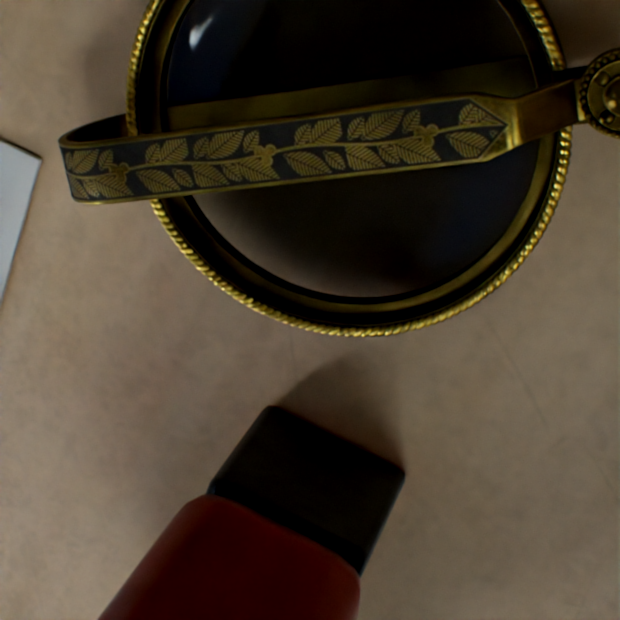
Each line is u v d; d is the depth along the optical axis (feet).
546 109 0.571
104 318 0.765
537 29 0.588
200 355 0.752
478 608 0.747
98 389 0.784
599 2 0.610
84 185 0.648
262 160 0.607
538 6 0.584
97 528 0.822
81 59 0.712
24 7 0.713
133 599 0.559
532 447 0.700
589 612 0.723
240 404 0.754
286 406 0.744
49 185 0.747
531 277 0.668
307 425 0.732
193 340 0.750
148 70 0.668
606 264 0.652
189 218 0.689
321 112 0.590
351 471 0.706
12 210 0.756
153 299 0.749
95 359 0.778
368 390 0.722
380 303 0.669
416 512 0.739
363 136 0.586
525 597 0.734
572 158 0.639
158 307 0.750
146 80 0.670
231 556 0.600
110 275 0.754
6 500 0.839
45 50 0.718
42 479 0.823
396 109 0.577
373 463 0.720
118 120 0.702
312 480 0.686
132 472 0.797
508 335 0.683
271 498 0.661
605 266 0.652
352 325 0.671
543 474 0.704
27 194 0.749
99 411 0.790
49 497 0.826
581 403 0.682
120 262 0.748
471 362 0.695
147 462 0.791
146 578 0.573
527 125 0.565
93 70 0.712
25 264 0.771
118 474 0.801
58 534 0.834
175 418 0.773
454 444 0.716
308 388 0.735
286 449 0.704
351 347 0.717
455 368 0.700
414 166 0.583
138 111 0.670
